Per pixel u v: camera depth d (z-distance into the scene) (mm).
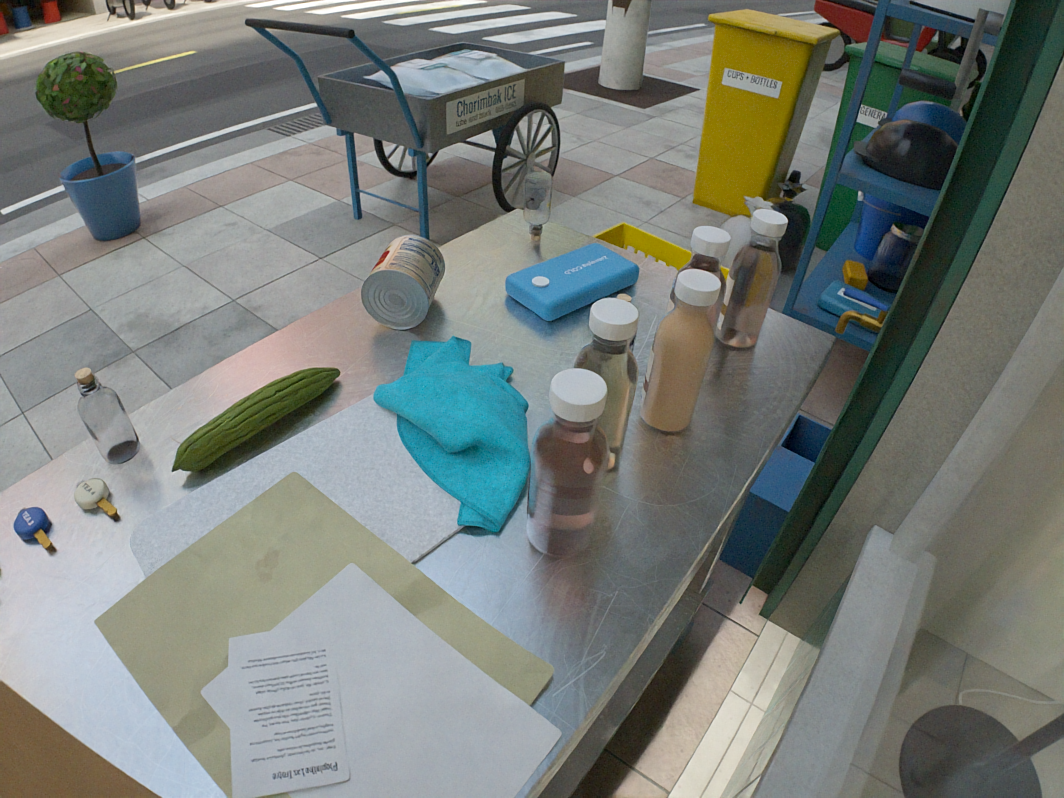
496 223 957
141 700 378
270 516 506
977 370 777
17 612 411
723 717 1131
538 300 747
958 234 763
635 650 442
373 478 547
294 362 671
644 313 786
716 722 1123
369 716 390
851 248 2076
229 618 430
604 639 447
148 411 596
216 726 371
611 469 579
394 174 2916
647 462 589
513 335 732
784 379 700
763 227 647
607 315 481
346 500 526
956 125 1641
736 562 1389
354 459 563
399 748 375
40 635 401
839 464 1068
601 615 463
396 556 486
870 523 1012
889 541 977
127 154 2430
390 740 379
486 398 588
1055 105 570
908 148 1426
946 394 822
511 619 456
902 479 933
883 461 940
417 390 601
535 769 371
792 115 2489
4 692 196
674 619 1082
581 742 907
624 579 488
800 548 1141
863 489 989
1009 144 622
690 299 528
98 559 459
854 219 2252
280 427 593
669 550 512
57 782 191
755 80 2468
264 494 523
